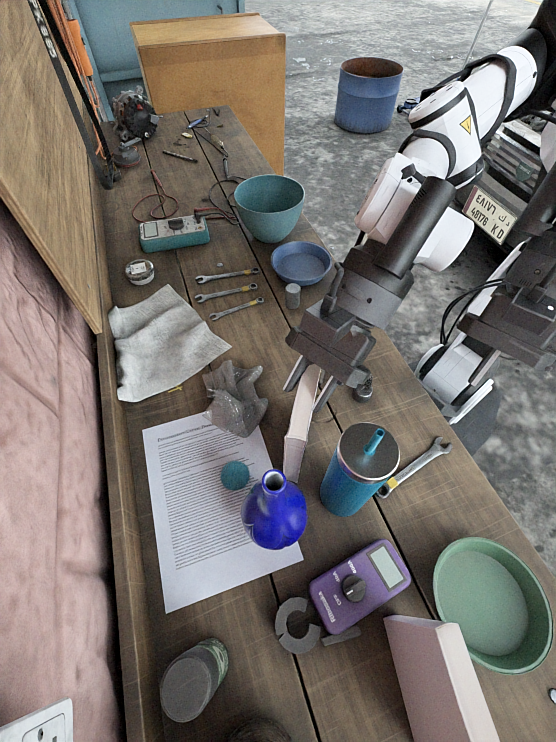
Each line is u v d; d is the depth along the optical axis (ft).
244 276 2.875
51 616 1.102
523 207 5.636
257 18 5.666
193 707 1.053
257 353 2.425
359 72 11.039
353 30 17.586
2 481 1.024
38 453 1.253
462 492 1.892
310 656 1.501
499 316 1.451
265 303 2.699
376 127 10.778
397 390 2.257
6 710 0.833
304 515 1.587
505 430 5.212
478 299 2.881
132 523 1.697
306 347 1.442
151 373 2.300
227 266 2.945
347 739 1.359
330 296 1.117
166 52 4.826
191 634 1.543
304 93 12.804
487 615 1.541
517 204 5.690
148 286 2.805
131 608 1.408
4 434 1.111
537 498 4.656
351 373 1.370
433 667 1.102
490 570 1.639
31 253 1.761
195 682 1.085
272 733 1.274
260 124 5.935
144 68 4.886
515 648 1.475
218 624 1.563
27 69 2.055
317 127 11.143
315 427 2.108
